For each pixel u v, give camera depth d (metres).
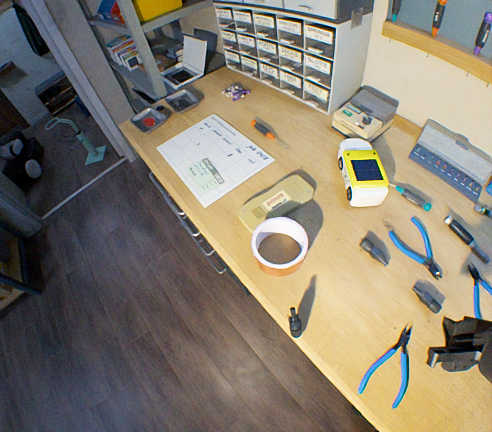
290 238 0.432
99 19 0.981
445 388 0.221
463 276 0.307
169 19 0.687
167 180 0.572
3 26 2.046
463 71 0.342
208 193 0.523
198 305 1.242
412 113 0.517
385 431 0.215
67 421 0.924
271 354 1.028
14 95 2.658
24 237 1.672
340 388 0.274
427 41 0.336
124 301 1.324
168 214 1.623
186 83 0.906
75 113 2.836
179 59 1.080
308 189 0.462
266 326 1.113
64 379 1.078
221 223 0.479
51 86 2.930
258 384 0.956
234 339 1.105
